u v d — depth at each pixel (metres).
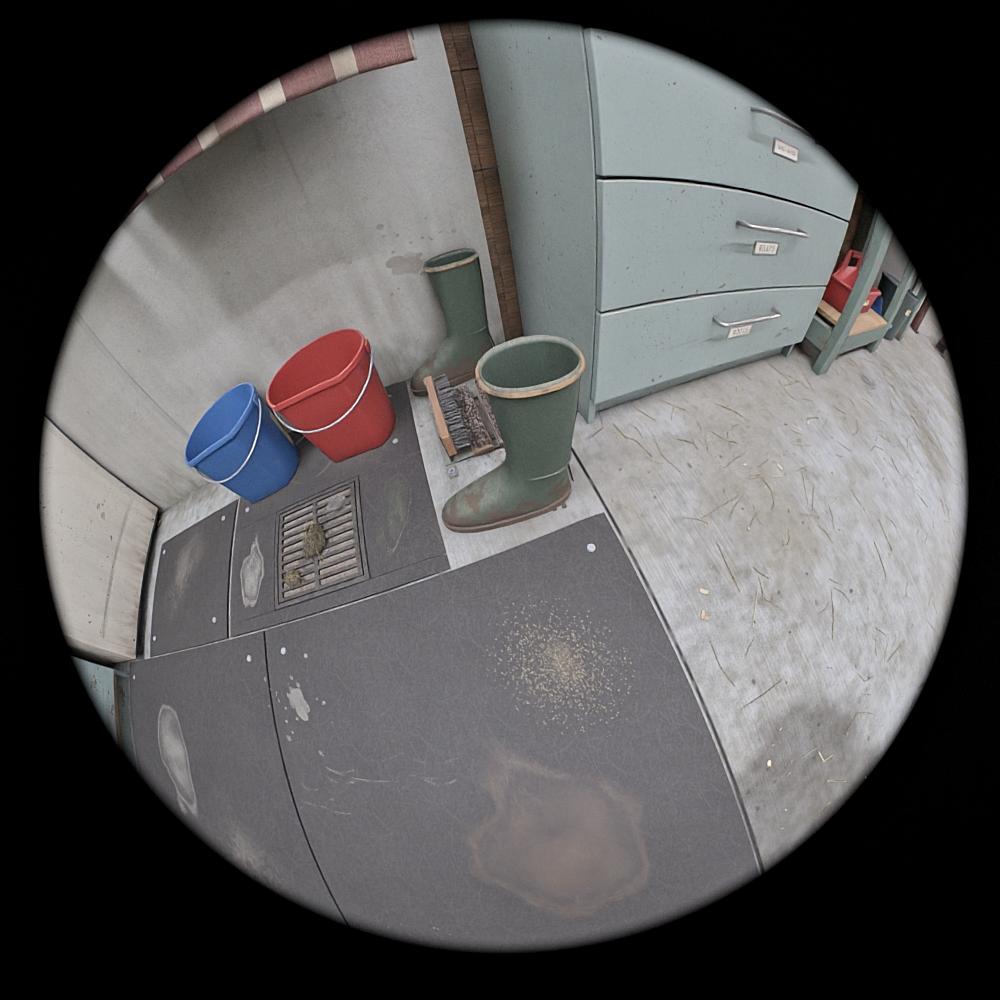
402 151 0.463
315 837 0.345
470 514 0.637
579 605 0.571
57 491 0.381
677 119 0.222
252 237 0.478
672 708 0.440
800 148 0.217
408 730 0.485
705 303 0.542
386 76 0.288
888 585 0.412
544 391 0.374
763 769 0.328
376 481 0.798
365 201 0.536
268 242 0.510
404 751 0.462
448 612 0.601
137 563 0.716
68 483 0.437
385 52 0.158
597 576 0.594
